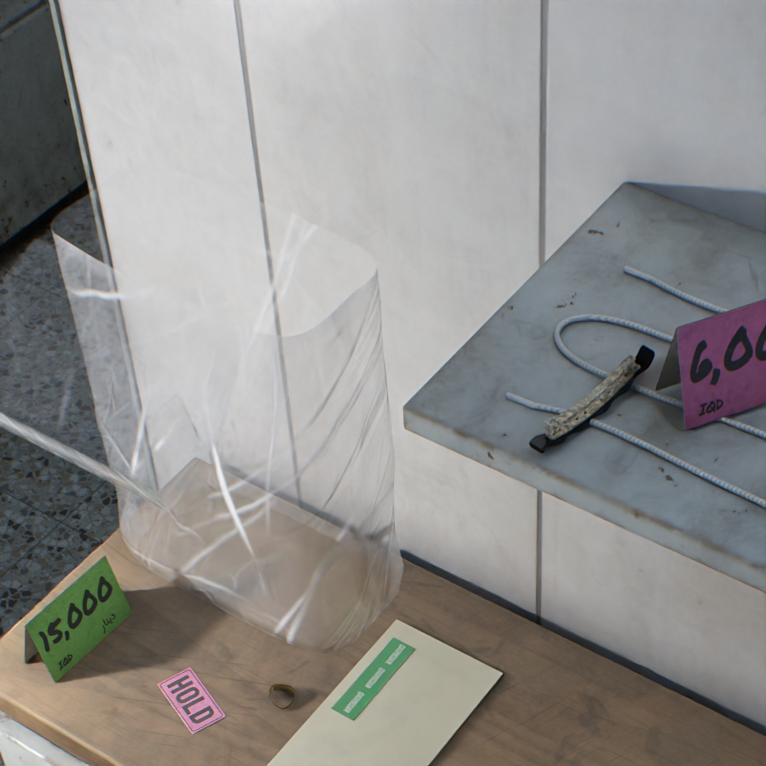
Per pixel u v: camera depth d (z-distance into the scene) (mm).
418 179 1164
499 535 1359
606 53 1010
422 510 1396
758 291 990
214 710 1331
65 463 2662
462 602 1398
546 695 1333
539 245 1138
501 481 1315
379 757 1295
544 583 1364
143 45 1238
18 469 2655
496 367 952
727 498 882
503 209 1136
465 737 1309
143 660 1366
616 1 984
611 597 1327
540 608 1388
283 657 1364
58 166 2973
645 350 932
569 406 930
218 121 1243
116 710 1334
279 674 1353
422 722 1315
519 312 982
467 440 919
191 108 1250
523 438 915
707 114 997
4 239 2931
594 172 1072
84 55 1282
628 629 1340
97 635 1375
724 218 1037
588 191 1084
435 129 1126
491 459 917
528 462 903
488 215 1147
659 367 949
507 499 1325
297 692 1341
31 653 1365
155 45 1230
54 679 1351
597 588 1330
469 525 1373
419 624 1383
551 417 903
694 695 1344
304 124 1193
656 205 1045
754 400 920
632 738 1305
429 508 1389
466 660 1354
